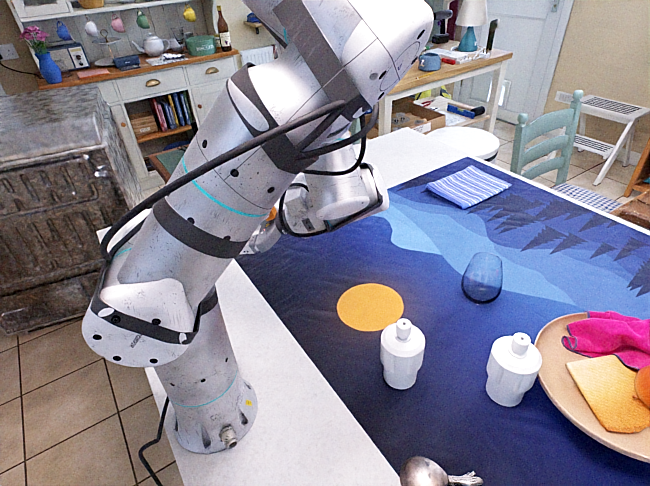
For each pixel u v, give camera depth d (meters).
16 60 2.749
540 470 0.682
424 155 1.608
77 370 1.900
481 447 0.716
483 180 1.409
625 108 2.793
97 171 1.787
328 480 0.688
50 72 2.507
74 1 2.742
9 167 1.657
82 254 1.951
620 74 2.954
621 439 0.676
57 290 1.995
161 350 0.489
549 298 0.980
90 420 1.697
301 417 0.778
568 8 3.061
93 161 1.760
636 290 0.985
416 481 0.664
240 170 0.375
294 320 0.969
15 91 2.823
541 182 2.971
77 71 2.773
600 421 0.695
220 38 2.958
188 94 3.052
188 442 0.736
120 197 1.885
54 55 2.689
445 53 2.513
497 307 0.966
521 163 1.783
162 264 0.432
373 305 0.993
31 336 2.079
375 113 0.461
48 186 1.734
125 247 0.523
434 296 1.005
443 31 2.806
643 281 1.007
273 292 1.048
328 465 0.707
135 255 0.447
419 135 1.759
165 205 0.414
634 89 2.917
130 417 1.697
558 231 1.180
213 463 0.721
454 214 1.277
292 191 0.822
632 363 0.764
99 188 1.814
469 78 4.015
